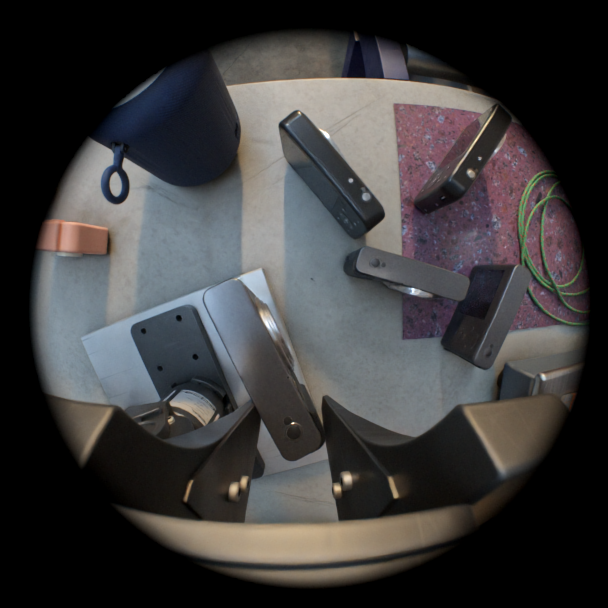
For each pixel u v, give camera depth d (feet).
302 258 0.771
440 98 0.698
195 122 0.440
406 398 0.851
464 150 0.554
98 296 0.775
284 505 0.915
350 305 0.797
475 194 0.744
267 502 0.911
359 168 0.733
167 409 0.524
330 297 0.792
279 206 0.746
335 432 0.324
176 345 0.739
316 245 0.766
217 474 0.197
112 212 0.734
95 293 0.773
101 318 0.787
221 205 0.742
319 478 0.896
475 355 0.635
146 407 0.520
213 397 0.713
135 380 0.788
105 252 0.726
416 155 0.724
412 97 0.698
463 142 0.610
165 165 0.517
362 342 0.816
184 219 0.745
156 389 0.760
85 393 0.829
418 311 0.799
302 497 0.909
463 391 0.853
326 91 0.693
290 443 0.366
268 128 0.709
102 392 0.829
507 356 0.837
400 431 0.871
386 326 0.810
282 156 0.723
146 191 0.728
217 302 0.364
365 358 0.825
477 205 0.750
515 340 0.829
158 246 0.756
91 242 0.658
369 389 0.842
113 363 0.778
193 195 0.735
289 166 0.728
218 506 0.196
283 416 0.367
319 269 0.777
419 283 0.601
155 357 0.743
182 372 0.752
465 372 0.842
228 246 0.761
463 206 0.750
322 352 0.819
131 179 0.720
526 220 0.758
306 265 0.775
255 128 0.708
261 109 0.699
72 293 0.771
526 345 0.833
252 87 0.686
